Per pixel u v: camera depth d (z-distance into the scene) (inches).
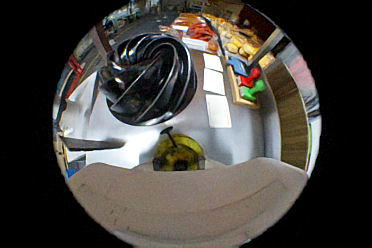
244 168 2.15
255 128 7.85
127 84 3.72
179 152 4.28
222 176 1.99
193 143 4.97
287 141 5.80
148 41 4.71
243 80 7.66
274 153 5.93
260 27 43.47
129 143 5.77
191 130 6.74
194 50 9.30
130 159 5.50
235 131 7.33
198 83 7.89
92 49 46.05
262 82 5.28
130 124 5.87
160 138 6.25
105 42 5.79
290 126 5.57
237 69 7.96
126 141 5.76
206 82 7.98
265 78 7.41
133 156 5.60
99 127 5.50
